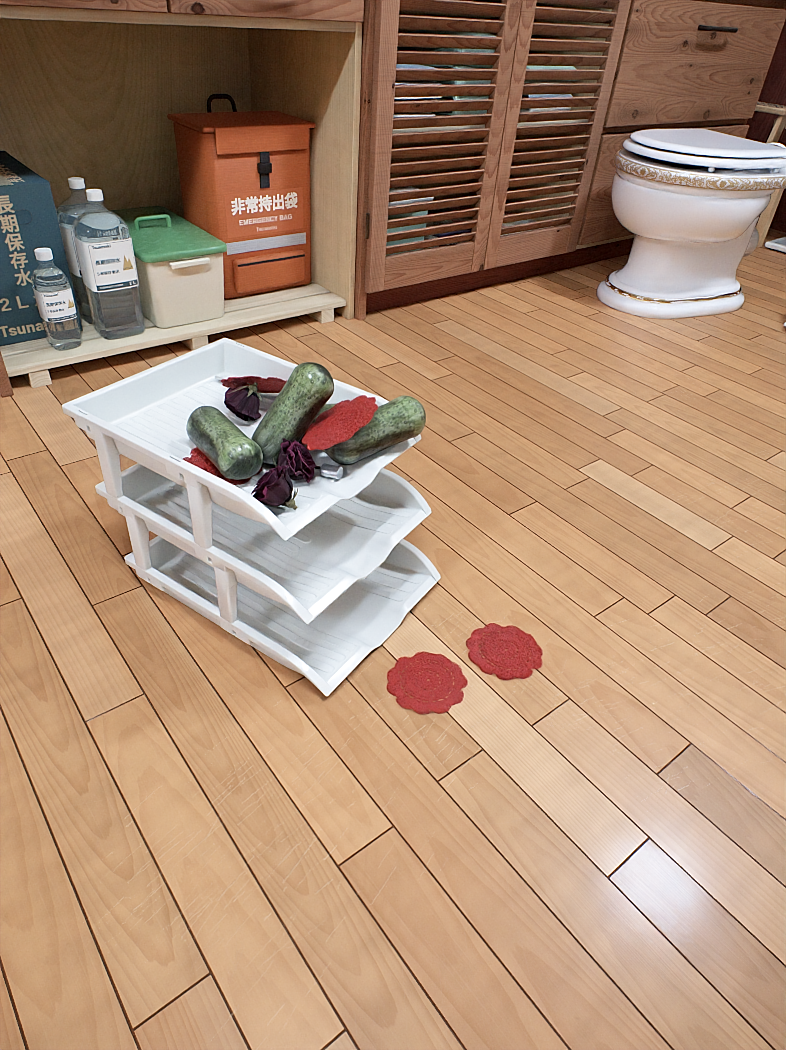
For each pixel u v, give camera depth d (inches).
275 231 70.15
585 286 88.28
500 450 55.15
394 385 62.83
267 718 33.82
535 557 44.92
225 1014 24.11
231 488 30.13
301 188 69.45
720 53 86.62
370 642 37.80
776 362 73.06
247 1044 23.52
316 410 33.90
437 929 26.75
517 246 82.09
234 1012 24.17
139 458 34.15
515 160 75.47
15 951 25.19
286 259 71.63
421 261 74.08
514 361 68.74
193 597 37.22
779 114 102.48
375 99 61.27
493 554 44.86
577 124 77.70
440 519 47.43
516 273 87.93
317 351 67.43
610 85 77.68
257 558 36.06
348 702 34.89
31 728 32.49
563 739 34.02
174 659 36.29
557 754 33.32
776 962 26.65
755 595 43.45
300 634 38.11
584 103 77.24
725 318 82.53
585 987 25.53
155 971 25.00
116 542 43.28
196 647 37.04
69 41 62.07
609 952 26.53
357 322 73.87
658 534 47.79
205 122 62.74
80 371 60.85
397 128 64.55
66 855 28.01
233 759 31.92
